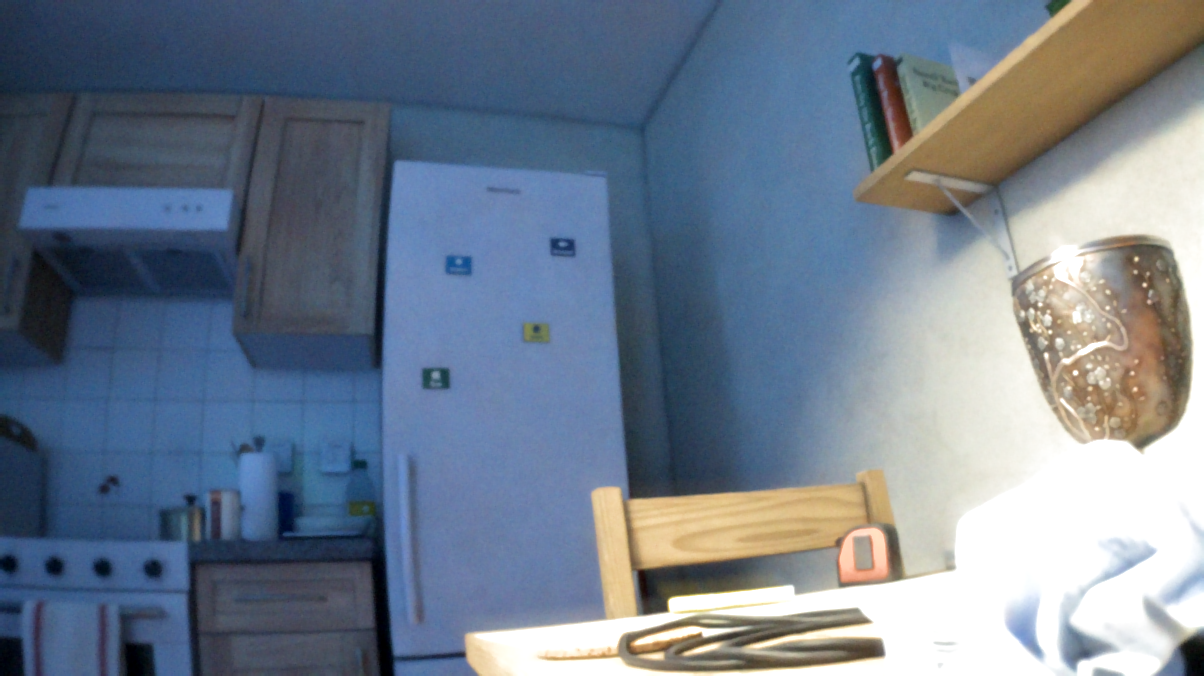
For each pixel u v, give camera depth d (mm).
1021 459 1071
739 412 1939
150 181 1584
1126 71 837
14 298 1324
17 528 1279
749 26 1924
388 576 1375
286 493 1702
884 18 1379
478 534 1482
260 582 1283
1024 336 540
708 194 2145
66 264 1478
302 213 1773
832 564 1529
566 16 2070
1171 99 834
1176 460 164
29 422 1490
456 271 1620
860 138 1457
